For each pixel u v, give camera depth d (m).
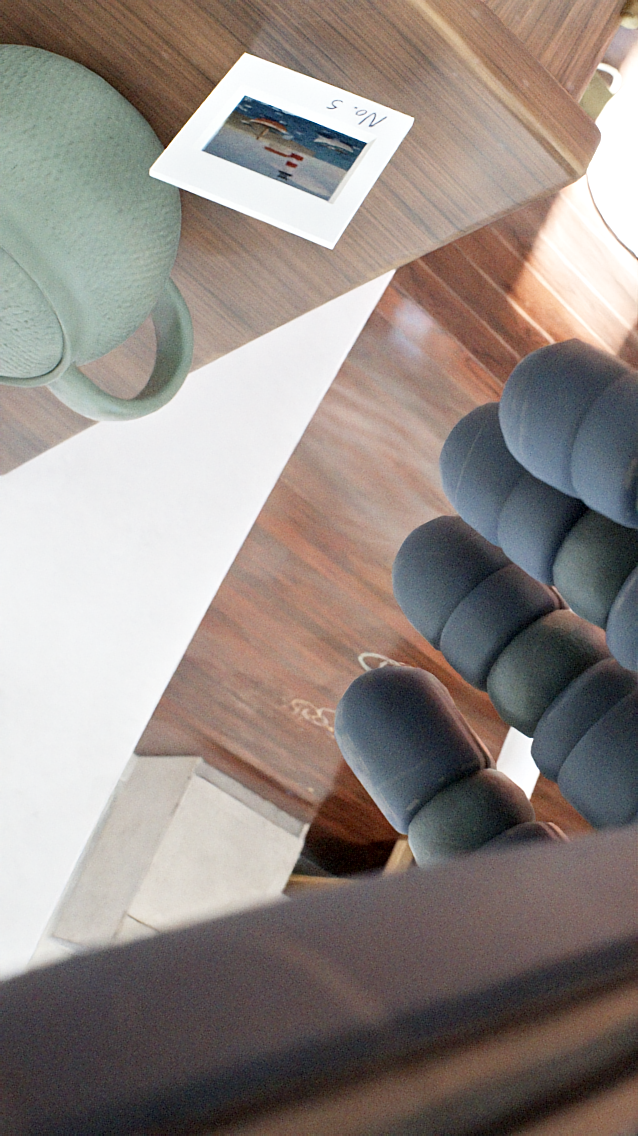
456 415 1.830
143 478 0.698
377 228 0.355
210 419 0.734
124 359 0.466
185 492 0.716
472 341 1.668
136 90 0.336
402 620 2.505
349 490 2.130
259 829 4.064
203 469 0.726
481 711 2.771
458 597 0.128
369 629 2.602
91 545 0.669
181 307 0.391
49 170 0.304
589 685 0.121
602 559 0.110
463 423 0.120
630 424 0.094
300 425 0.780
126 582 0.681
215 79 0.323
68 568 0.657
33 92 0.305
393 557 2.285
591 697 0.120
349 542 2.296
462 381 1.753
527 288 1.539
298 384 0.783
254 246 0.381
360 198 0.297
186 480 0.717
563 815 3.190
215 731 3.665
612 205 1.345
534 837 0.126
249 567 2.552
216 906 3.898
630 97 1.211
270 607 2.692
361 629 2.617
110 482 0.682
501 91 0.297
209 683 3.293
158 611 0.692
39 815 0.623
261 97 0.306
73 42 0.326
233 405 0.747
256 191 0.290
